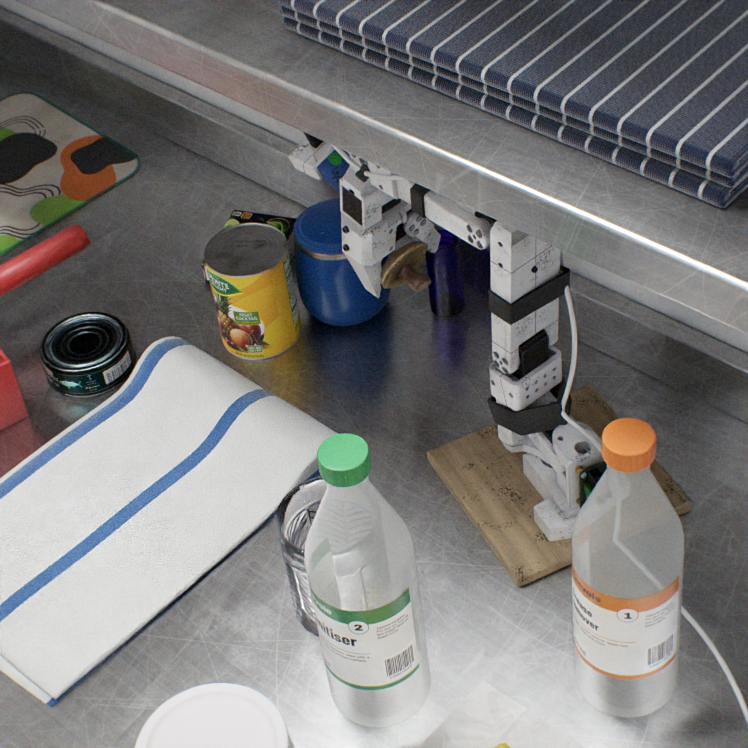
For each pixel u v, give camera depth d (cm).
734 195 92.8
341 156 135.7
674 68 97.4
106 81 180.8
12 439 147.4
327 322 152.7
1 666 128.4
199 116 171.7
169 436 144.6
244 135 167.9
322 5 106.7
